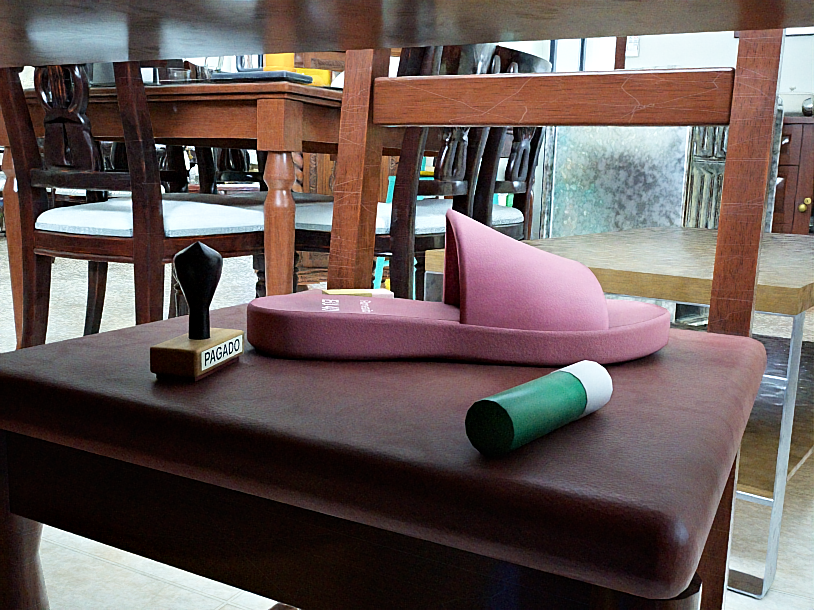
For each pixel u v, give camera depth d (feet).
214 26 1.231
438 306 1.764
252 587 1.267
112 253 5.392
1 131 6.397
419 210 6.653
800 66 12.663
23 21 1.236
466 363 1.592
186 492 1.307
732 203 2.016
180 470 1.234
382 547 1.141
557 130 10.436
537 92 2.259
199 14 1.136
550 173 10.635
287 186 5.287
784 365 6.081
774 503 3.593
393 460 1.068
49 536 4.122
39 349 1.603
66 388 1.357
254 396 1.320
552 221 10.626
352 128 2.522
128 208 5.618
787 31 12.614
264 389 1.363
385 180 12.622
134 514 1.371
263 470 1.148
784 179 11.676
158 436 1.238
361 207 2.520
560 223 10.534
